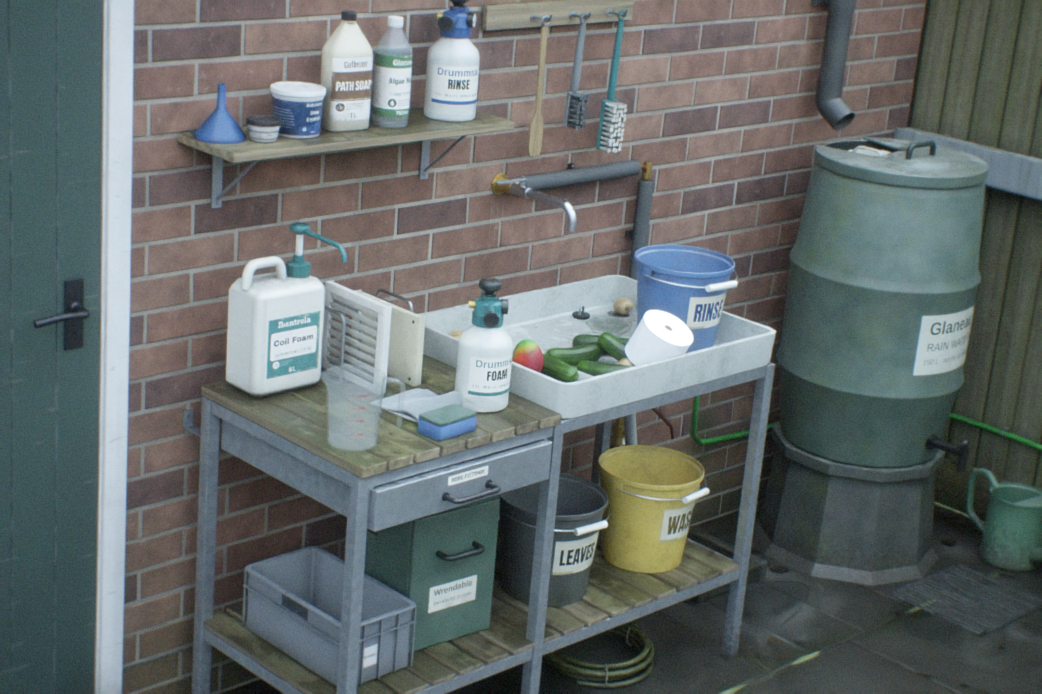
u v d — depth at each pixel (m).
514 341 4.472
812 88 5.285
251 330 3.862
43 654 3.983
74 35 3.609
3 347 3.698
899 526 5.235
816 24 5.214
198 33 3.802
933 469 5.245
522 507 4.456
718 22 4.925
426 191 4.364
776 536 5.341
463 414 3.822
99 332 3.852
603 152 4.753
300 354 3.944
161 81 3.773
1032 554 5.368
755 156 5.194
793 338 5.179
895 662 4.796
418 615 4.045
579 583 4.339
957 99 5.533
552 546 4.101
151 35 3.730
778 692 4.588
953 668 4.785
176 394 4.026
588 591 4.421
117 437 3.932
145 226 3.847
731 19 4.958
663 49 4.799
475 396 3.936
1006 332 5.547
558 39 4.525
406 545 3.995
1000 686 4.715
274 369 3.906
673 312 4.395
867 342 5.016
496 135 4.471
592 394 4.042
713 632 4.865
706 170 5.063
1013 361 5.540
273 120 3.817
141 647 4.162
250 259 4.064
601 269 4.878
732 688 4.584
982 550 5.446
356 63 3.932
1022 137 5.398
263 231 4.062
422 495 3.744
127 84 3.703
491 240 4.561
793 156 5.316
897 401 5.059
